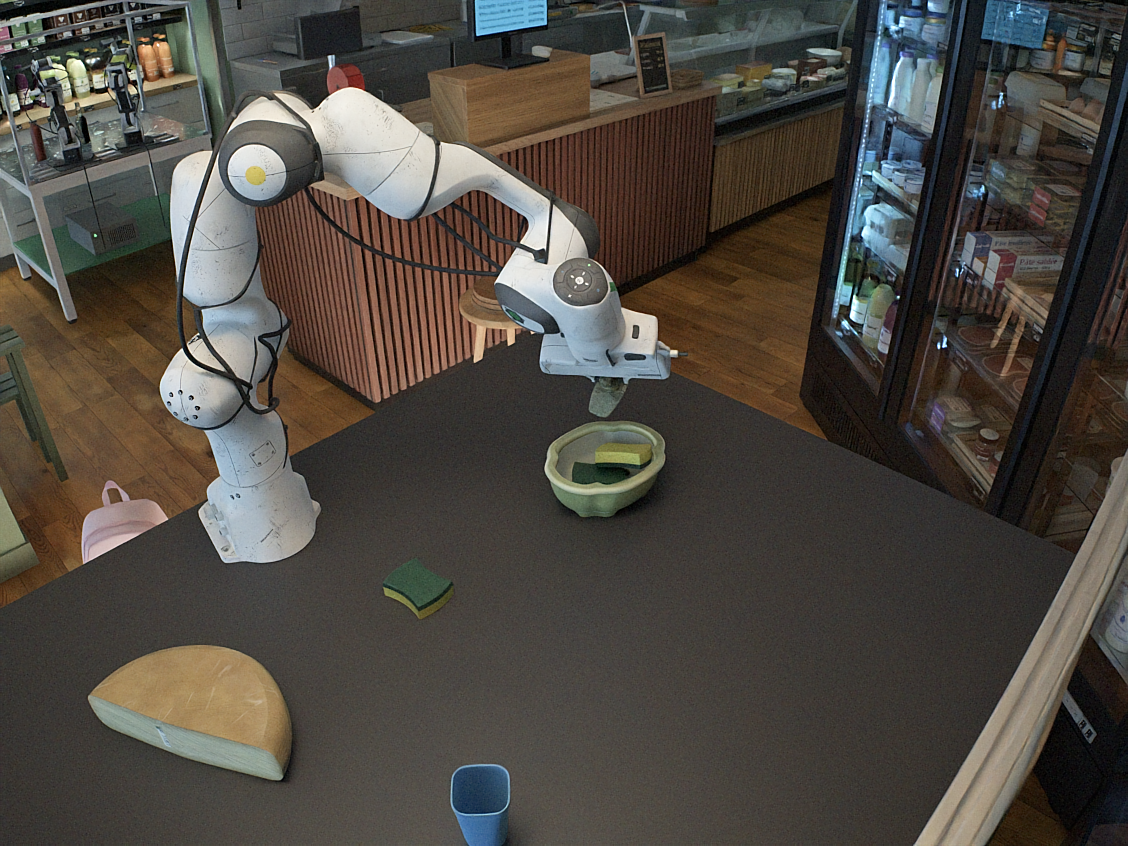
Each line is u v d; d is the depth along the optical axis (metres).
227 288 1.070
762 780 1.001
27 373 2.607
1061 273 1.698
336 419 3.190
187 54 4.892
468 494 1.462
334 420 3.184
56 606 1.213
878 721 1.070
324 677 1.128
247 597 1.249
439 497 1.454
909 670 1.139
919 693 1.105
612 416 1.664
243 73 4.636
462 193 1.086
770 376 3.471
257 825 0.937
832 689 1.116
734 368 3.522
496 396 1.721
